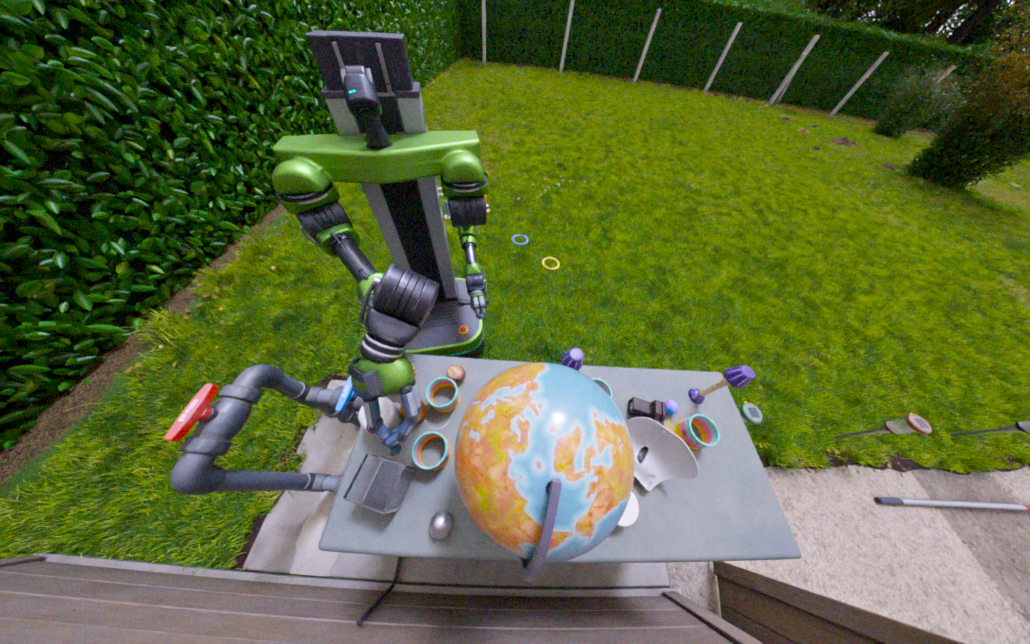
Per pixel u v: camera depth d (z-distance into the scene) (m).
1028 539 1.048
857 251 2.489
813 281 2.108
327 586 0.830
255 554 0.860
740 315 1.771
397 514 0.440
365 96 0.484
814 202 3.181
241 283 1.631
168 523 0.888
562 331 1.595
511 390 0.290
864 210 3.135
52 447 0.994
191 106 1.505
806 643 0.604
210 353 1.319
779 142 4.874
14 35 0.943
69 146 1.072
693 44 7.459
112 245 1.237
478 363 0.636
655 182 3.031
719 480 0.510
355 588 0.834
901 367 1.627
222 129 1.708
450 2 6.327
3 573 0.674
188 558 0.842
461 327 1.243
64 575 0.703
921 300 2.078
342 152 0.597
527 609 0.756
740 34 7.187
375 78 0.587
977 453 1.255
